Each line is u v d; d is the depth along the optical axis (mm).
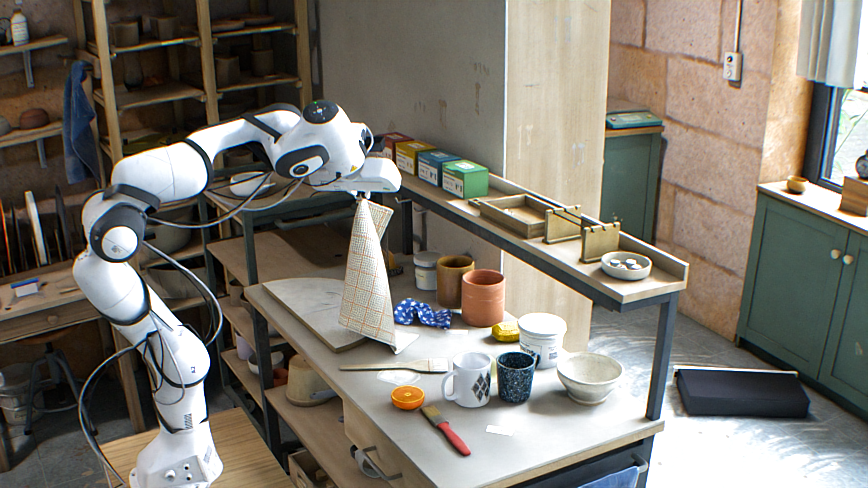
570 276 1699
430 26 2207
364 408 1877
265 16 2902
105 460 2067
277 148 1644
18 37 2669
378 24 2457
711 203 3676
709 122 3511
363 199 1904
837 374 3269
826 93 3189
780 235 3326
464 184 2027
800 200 3172
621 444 1779
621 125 3590
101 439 3277
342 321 2027
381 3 2399
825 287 3188
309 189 2728
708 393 3271
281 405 2536
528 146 2128
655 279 1627
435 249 2586
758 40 3094
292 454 2747
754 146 3331
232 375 3666
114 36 2583
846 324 3151
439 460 1706
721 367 3631
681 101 3616
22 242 2984
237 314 2963
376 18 2456
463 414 1846
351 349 2110
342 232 3191
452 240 2477
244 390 3335
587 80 2101
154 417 3400
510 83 2007
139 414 3266
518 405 1871
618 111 3659
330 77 2878
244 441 2120
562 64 2042
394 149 2302
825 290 3193
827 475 2944
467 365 1892
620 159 3713
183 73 3198
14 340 2876
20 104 2955
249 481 1980
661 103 3737
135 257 2950
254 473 2006
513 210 1955
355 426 1979
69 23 2878
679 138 3712
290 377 2509
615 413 1835
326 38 2809
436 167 2117
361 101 2723
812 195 3242
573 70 2066
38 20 2815
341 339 2121
